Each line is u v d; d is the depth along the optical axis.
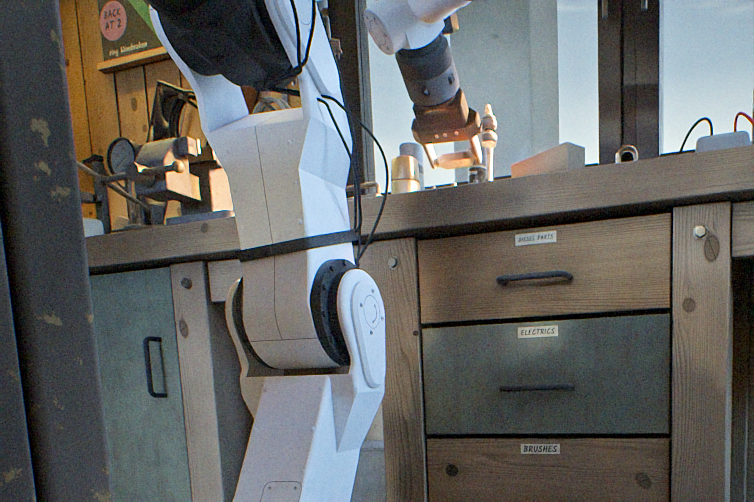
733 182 1.023
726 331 1.089
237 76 0.830
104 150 2.366
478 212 1.163
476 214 1.165
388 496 1.343
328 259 0.911
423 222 1.199
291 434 0.900
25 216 0.146
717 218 1.069
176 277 1.441
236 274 1.404
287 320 0.887
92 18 2.303
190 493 1.519
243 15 0.749
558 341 1.188
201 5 0.721
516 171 1.245
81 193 1.724
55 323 0.153
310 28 0.805
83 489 0.160
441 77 1.094
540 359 1.203
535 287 1.188
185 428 1.499
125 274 1.492
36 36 0.147
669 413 1.143
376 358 0.945
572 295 1.168
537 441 1.227
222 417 1.476
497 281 1.172
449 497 1.303
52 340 0.152
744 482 1.571
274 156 0.848
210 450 1.477
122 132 2.331
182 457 1.512
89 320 0.160
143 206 1.751
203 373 1.454
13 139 0.143
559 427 1.209
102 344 1.544
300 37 0.741
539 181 1.120
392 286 1.275
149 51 2.207
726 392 1.103
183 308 1.447
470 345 1.244
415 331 1.273
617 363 1.159
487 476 1.270
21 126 0.145
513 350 1.218
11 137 0.143
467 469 1.282
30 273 0.147
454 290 1.239
